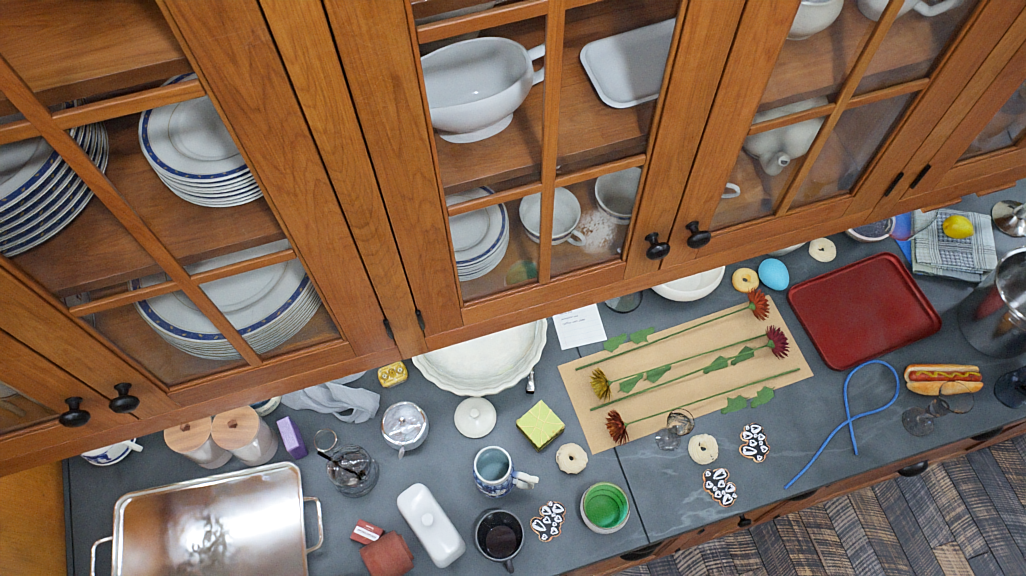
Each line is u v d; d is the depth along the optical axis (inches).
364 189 30.00
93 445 42.81
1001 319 60.79
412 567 56.40
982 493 95.29
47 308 30.42
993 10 32.55
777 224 45.15
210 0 20.66
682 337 66.02
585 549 58.45
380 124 27.02
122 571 57.81
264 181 27.77
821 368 64.73
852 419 62.36
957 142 42.88
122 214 27.10
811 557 92.12
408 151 28.79
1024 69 37.90
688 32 27.78
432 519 56.66
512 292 42.46
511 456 61.65
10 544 52.20
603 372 61.98
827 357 64.91
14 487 54.49
